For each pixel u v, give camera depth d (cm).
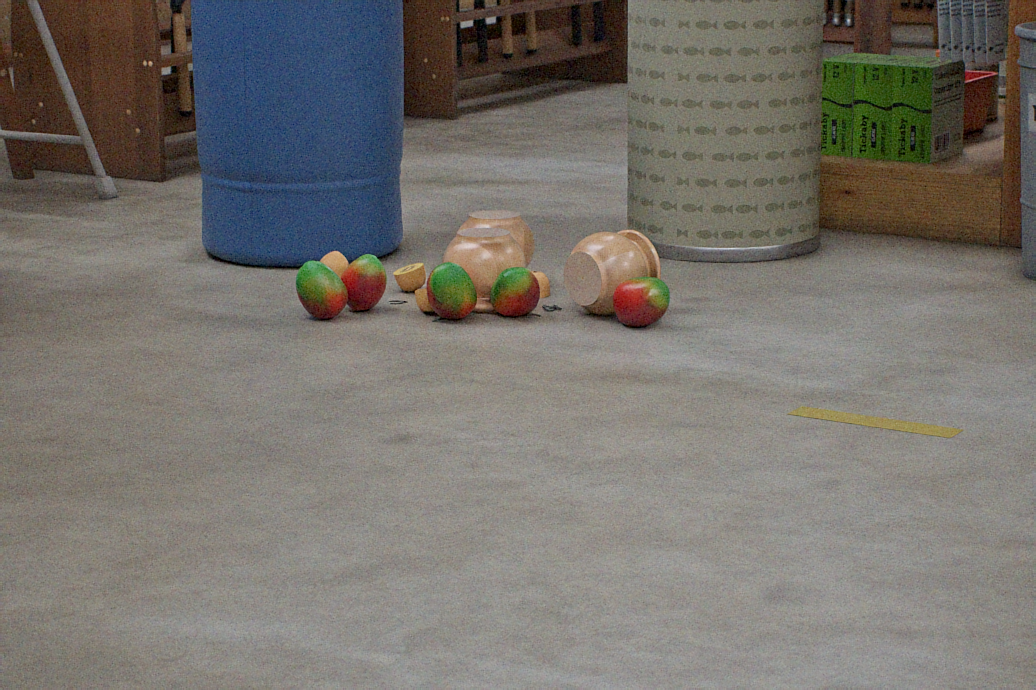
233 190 387.6
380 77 386.4
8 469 273.8
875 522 251.4
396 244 398.3
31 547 245.3
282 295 367.5
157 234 419.4
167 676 209.1
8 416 297.2
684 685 206.1
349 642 217.2
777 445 281.2
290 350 331.2
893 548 242.7
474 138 532.0
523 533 248.8
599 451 279.4
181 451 280.8
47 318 352.8
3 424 293.4
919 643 215.6
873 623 220.9
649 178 393.6
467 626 221.1
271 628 221.0
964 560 238.7
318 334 340.9
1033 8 390.7
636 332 340.4
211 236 393.8
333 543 245.9
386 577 235.1
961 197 404.5
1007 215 400.6
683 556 240.8
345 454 279.0
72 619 223.7
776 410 297.1
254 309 357.7
